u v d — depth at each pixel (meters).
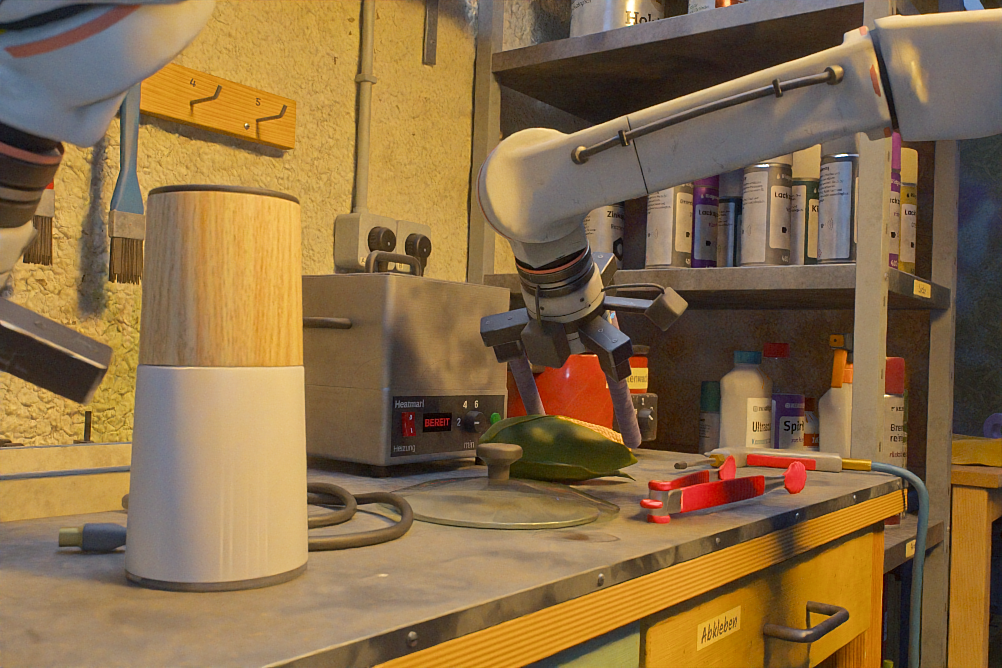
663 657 0.618
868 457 1.106
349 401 0.882
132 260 0.961
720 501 0.741
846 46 0.621
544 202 0.718
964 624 1.425
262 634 0.378
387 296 0.862
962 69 0.602
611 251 1.463
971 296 2.116
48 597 0.421
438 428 0.915
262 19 1.157
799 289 1.166
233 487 0.443
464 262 1.477
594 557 0.551
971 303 2.115
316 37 1.228
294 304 0.473
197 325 0.442
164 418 0.443
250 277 0.450
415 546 0.563
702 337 1.689
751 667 0.738
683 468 0.977
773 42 1.282
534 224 0.725
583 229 0.766
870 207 1.115
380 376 0.862
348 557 0.526
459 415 0.941
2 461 0.726
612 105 1.627
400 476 0.881
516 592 0.465
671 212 1.338
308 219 1.220
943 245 1.411
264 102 1.135
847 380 1.221
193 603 0.420
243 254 0.449
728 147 0.660
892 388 1.306
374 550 0.547
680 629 0.637
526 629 0.472
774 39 1.270
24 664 0.333
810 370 1.572
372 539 0.556
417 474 0.901
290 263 0.470
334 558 0.522
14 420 0.927
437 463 0.999
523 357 0.853
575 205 0.710
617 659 0.570
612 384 0.811
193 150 1.085
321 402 0.905
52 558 0.496
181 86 1.044
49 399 0.954
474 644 0.439
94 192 0.990
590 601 0.521
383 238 1.237
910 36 0.605
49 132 0.314
